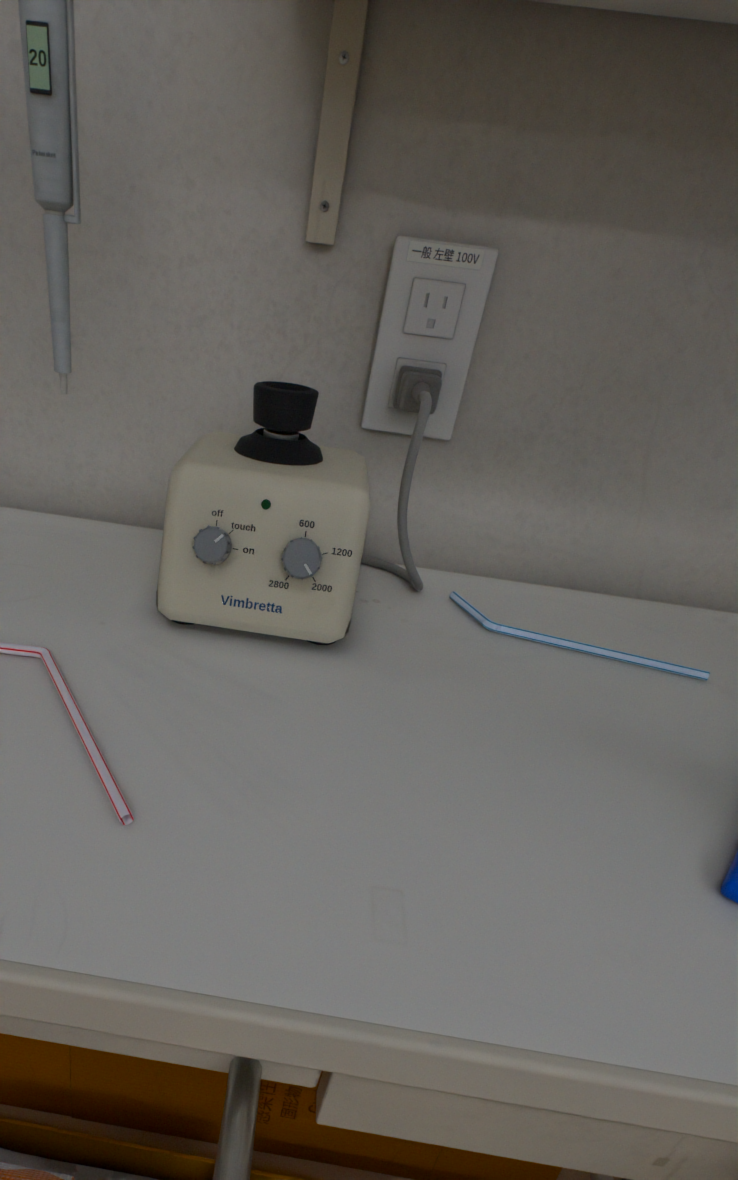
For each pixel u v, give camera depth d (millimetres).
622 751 367
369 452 537
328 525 399
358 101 422
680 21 387
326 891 262
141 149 448
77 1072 886
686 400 491
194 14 409
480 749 354
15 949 226
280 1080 252
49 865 258
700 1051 222
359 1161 913
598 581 573
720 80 398
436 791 321
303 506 398
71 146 388
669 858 299
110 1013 222
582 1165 264
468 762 343
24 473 579
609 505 538
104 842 270
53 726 331
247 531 404
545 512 546
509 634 473
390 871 274
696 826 320
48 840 268
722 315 460
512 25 395
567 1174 946
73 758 312
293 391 407
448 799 317
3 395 545
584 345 480
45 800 287
